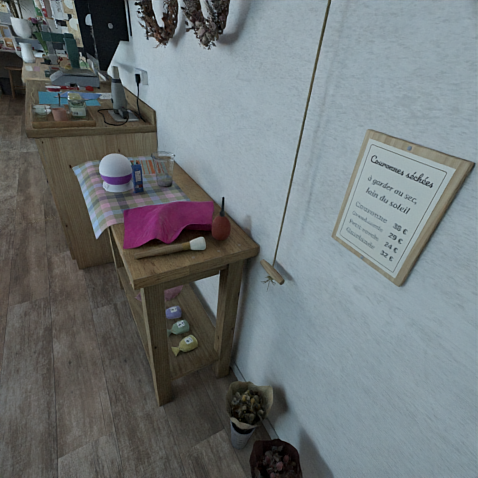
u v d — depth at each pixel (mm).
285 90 681
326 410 818
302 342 850
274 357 1022
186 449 1131
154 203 1101
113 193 1137
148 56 1503
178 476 1062
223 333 1173
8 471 1044
